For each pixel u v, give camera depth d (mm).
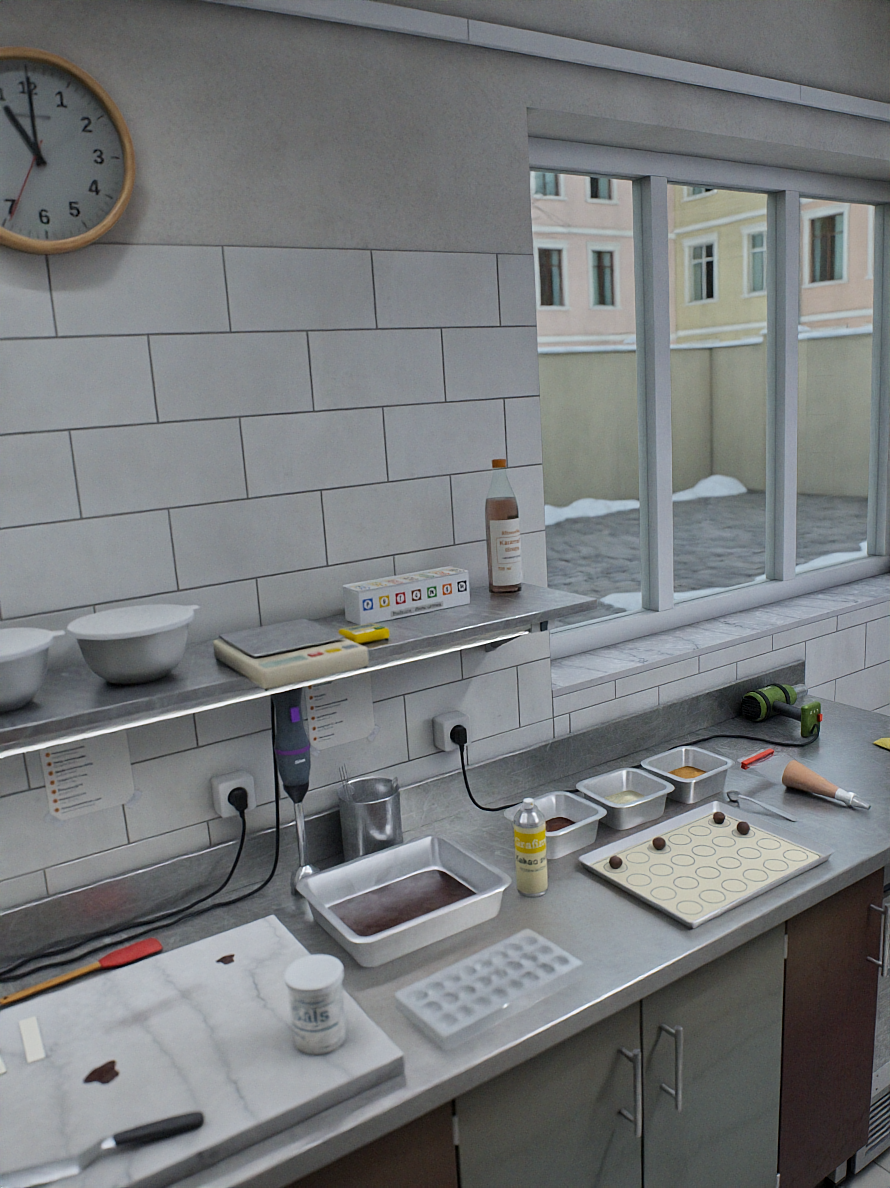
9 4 1413
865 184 2877
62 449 1550
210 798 1783
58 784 1623
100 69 1498
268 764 1839
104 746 1658
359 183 1771
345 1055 1292
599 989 1448
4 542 1521
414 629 1716
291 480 1780
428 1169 1325
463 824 2040
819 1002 1820
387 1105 1234
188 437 1661
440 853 1848
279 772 1738
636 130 2184
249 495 1739
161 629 1435
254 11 1617
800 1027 1796
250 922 1701
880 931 1907
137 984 1482
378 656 1613
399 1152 1291
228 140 1626
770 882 1713
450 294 1910
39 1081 1271
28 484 1529
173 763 1733
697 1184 1690
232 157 1635
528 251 2003
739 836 1894
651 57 2073
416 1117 1260
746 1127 1748
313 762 1893
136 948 1617
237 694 1495
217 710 1765
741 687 2566
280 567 1793
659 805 1998
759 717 2495
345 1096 1245
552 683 2259
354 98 1741
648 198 2418
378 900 1743
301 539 1809
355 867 1764
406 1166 1302
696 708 2477
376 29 1744
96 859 1679
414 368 1889
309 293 1745
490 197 1932
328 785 1922
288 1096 1220
